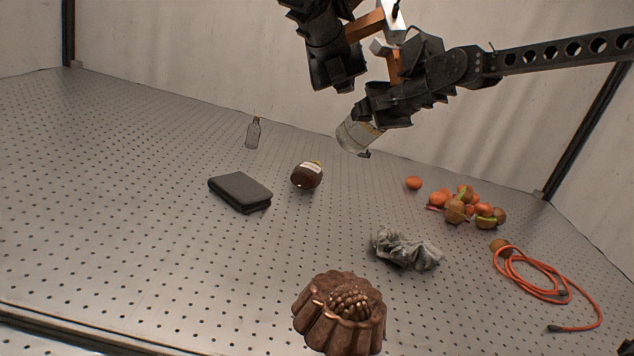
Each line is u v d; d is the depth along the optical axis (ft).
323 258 2.386
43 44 3.947
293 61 4.255
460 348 1.997
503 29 3.977
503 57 1.718
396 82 2.249
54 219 2.026
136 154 2.919
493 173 4.717
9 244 1.782
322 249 2.470
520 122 4.411
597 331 2.467
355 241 2.665
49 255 1.795
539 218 4.080
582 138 4.323
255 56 4.251
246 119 4.348
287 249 2.368
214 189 2.707
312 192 3.159
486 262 2.900
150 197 2.461
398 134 4.538
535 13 3.870
